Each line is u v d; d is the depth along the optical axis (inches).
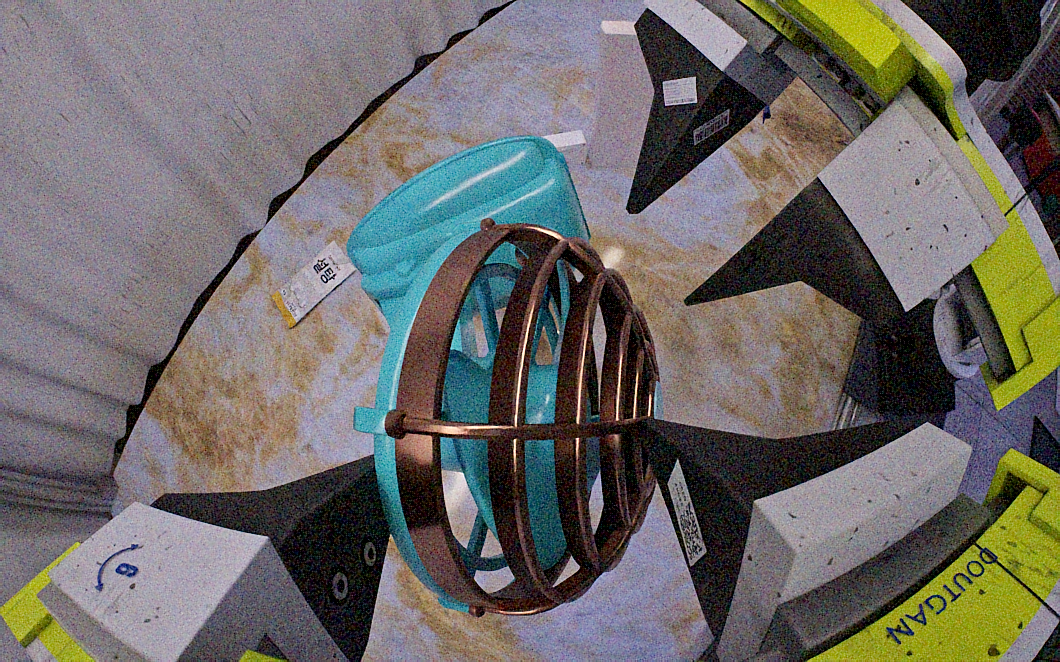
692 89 3.89
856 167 2.61
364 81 20.38
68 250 8.95
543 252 4.37
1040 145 44.80
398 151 19.76
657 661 9.85
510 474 2.99
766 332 14.85
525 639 10.68
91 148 8.45
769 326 14.94
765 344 14.66
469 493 13.16
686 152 4.65
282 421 14.39
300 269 17.28
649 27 4.13
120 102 8.72
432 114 20.73
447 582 3.16
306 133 18.95
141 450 13.56
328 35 16.33
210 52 11.23
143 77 9.18
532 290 3.74
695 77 3.81
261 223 18.27
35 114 5.37
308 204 18.83
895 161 2.31
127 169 10.50
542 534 3.83
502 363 3.35
